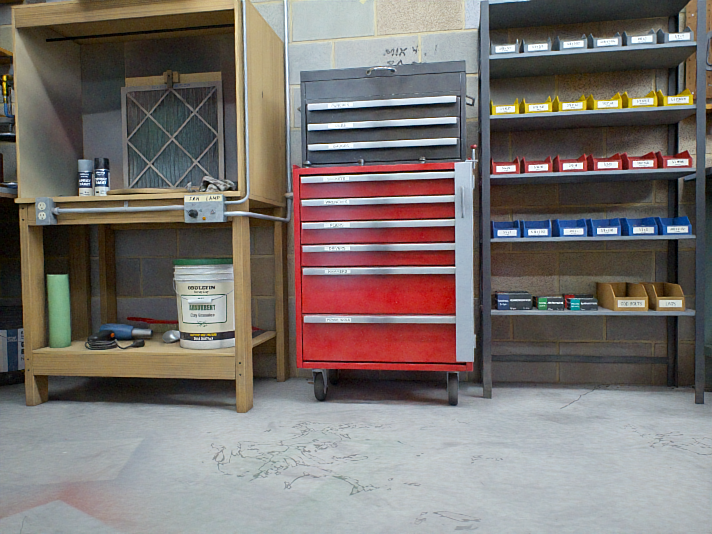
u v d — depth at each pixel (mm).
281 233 2756
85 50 2765
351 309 2292
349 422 2113
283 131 2794
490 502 1431
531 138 2646
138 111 2721
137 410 2318
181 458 1770
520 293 2490
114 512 1408
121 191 2328
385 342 2275
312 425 2084
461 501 1439
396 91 2314
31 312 2392
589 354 2639
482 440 1893
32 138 2447
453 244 2185
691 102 2258
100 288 2919
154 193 2343
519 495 1469
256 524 1335
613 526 1299
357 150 2348
